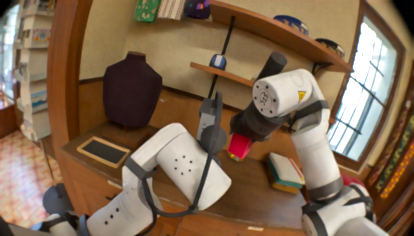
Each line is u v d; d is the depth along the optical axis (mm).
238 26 616
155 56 757
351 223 143
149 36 715
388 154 639
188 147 202
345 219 158
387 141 695
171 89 819
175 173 195
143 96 576
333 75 647
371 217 128
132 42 735
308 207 218
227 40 663
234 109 817
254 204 557
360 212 149
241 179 690
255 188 653
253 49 682
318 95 222
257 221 479
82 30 410
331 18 518
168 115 880
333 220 168
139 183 191
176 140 201
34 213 692
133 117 606
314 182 214
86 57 512
